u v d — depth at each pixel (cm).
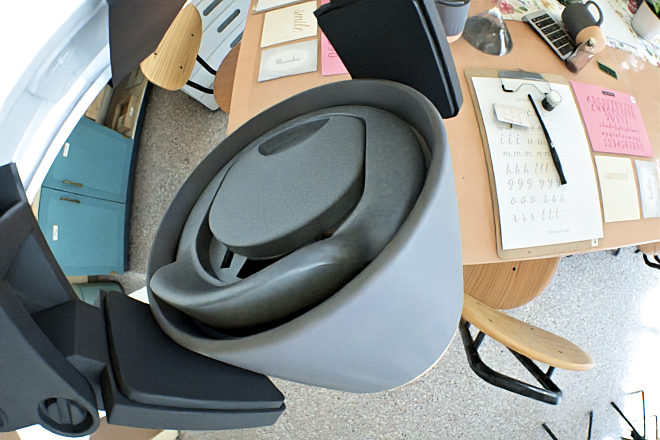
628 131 31.2
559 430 81.4
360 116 6.9
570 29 33.1
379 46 5.8
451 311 6.8
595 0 32.5
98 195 117.5
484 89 38.8
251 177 7.3
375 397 107.4
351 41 6.1
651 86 28.6
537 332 42.5
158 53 59.2
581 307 90.4
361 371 5.3
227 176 8.2
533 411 88.5
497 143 37.6
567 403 83.6
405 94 5.8
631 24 28.9
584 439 74.0
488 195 37.8
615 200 31.6
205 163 8.8
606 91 32.9
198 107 145.3
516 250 35.6
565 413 82.7
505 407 93.0
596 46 29.9
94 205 114.6
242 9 103.5
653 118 28.8
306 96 8.5
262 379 5.4
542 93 36.0
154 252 6.5
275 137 8.6
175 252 7.3
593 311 88.0
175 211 7.8
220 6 92.9
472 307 39.2
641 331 75.2
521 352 30.9
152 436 106.2
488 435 92.2
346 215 5.7
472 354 34.2
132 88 152.0
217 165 9.1
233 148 9.2
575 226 33.2
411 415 102.7
